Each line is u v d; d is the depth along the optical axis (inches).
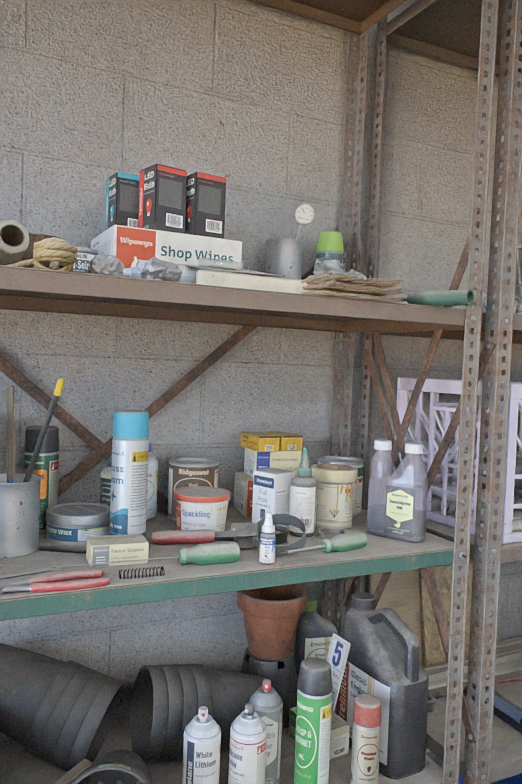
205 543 49.04
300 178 64.54
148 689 55.40
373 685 52.69
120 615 58.80
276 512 52.96
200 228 49.05
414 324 57.00
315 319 64.70
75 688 49.38
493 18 49.59
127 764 42.01
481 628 52.38
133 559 43.35
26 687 49.15
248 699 53.14
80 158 55.42
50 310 53.81
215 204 49.66
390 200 69.30
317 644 63.17
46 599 37.53
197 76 59.49
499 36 67.00
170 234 47.89
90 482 57.06
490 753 53.05
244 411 63.13
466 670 68.92
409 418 57.89
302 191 64.70
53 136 54.40
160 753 49.58
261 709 49.34
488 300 52.40
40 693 48.94
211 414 61.66
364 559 47.08
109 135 56.36
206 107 60.01
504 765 54.07
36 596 37.29
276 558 45.97
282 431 62.42
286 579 44.30
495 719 60.83
